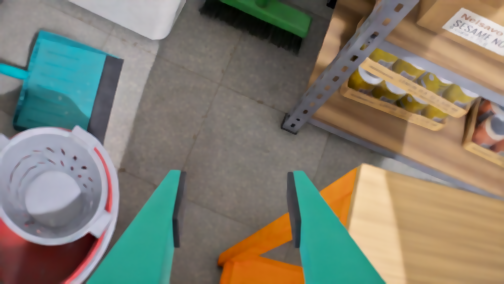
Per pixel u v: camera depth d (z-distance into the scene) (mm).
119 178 1407
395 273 602
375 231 618
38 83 1454
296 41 1607
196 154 1478
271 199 1472
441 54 1097
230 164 1487
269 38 1662
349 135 1471
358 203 628
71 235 1059
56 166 1217
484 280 618
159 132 1480
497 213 658
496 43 1077
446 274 613
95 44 1539
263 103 1577
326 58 1525
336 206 710
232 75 1591
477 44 1100
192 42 1605
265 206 1460
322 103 1373
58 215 1188
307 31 1567
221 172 1473
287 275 1251
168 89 1534
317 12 1732
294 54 1659
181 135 1490
